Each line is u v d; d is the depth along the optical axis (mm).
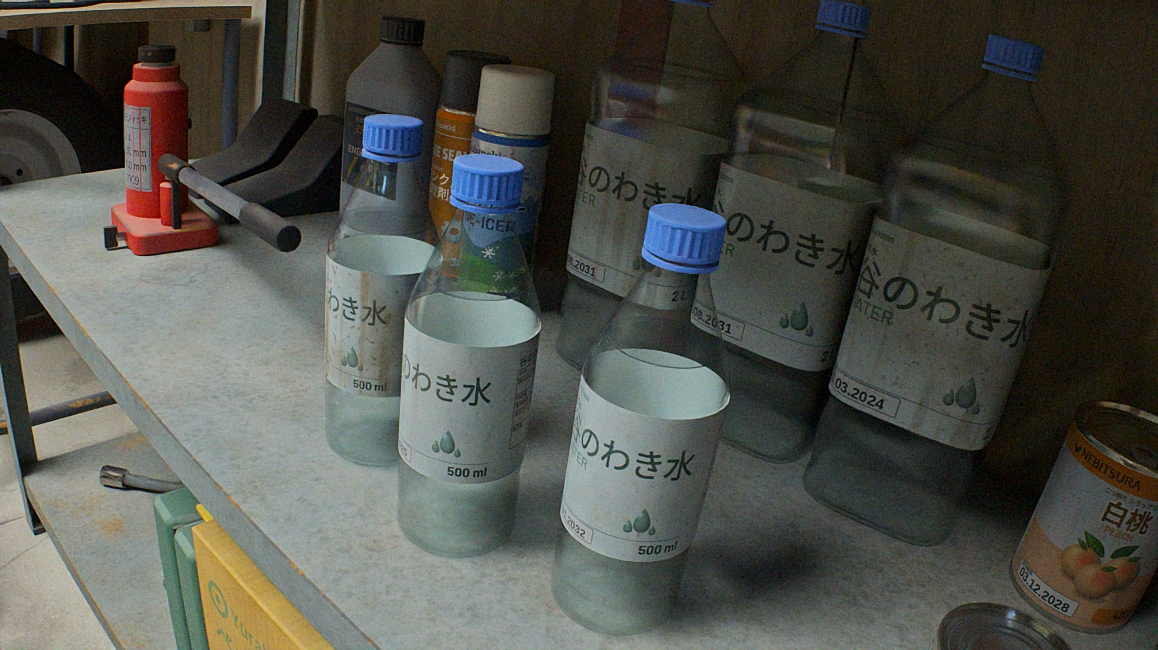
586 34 809
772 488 547
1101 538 414
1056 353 574
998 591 465
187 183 707
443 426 406
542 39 848
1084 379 563
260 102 1264
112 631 821
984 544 510
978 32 563
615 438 360
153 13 1085
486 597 418
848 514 528
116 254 756
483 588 424
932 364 462
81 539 941
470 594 418
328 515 459
